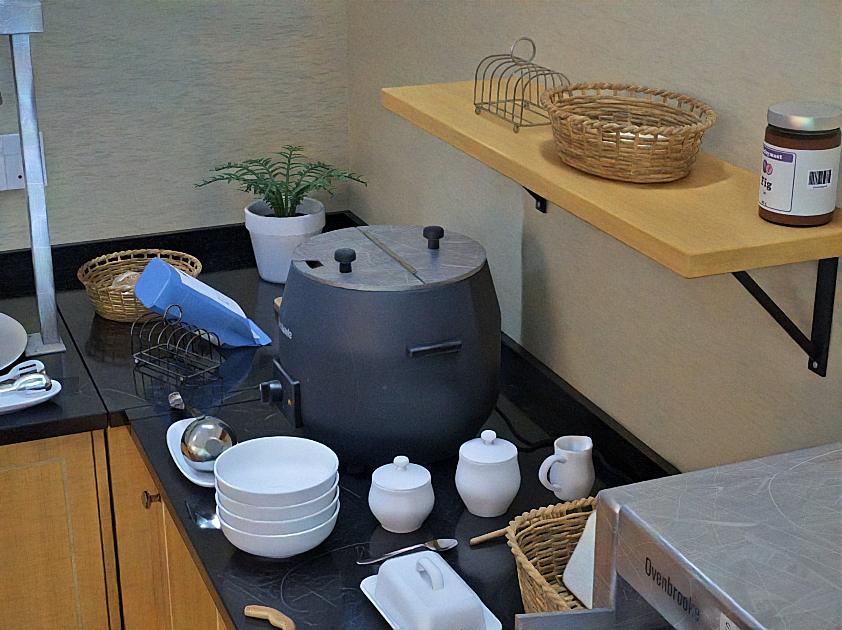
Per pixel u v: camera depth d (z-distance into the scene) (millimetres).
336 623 1689
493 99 2071
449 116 1969
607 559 1183
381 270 1995
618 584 1184
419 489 1863
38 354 2472
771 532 1108
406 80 2700
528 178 1716
